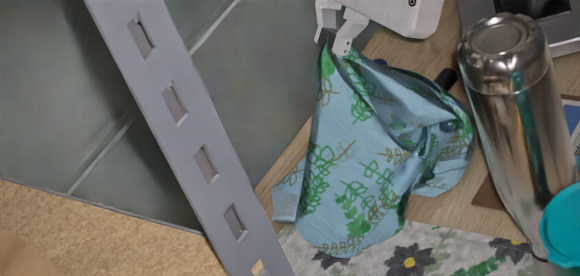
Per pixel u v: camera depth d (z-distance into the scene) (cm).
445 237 120.9
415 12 115.1
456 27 144.5
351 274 121.6
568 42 133.0
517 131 99.2
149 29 56.5
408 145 125.4
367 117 123.6
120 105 122.0
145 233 70.8
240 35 133.9
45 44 113.6
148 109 57.2
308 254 125.5
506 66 95.7
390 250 122.1
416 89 125.2
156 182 127.4
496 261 116.5
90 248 71.4
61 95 116.0
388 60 144.3
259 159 139.4
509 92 96.9
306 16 142.0
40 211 75.4
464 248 119.0
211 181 61.4
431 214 124.4
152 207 127.5
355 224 125.3
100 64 119.2
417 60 142.5
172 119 58.5
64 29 115.1
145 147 125.5
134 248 70.2
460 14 142.4
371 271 120.9
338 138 124.3
